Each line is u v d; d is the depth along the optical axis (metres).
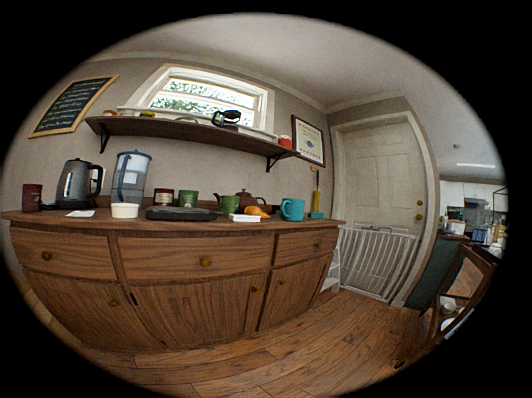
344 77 0.598
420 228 0.698
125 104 0.410
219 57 0.501
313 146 1.154
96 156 0.432
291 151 0.777
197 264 0.338
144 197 0.581
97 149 0.425
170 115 0.572
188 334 0.324
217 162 0.772
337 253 1.137
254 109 0.901
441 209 1.782
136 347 0.191
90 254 0.198
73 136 0.309
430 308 0.340
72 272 0.158
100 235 0.220
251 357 0.353
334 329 0.546
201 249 0.342
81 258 0.182
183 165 0.682
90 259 0.196
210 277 0.379
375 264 0.989
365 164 1.129
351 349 0.305
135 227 0.248
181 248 0.317
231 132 0.582
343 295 0.984
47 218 0.122
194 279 0.355
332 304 0.867
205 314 0.361
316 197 1.151
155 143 0.586
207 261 0.324
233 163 0.819
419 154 0.654
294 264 0.538
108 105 0.360
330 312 0.758
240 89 0.833
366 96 0.770
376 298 0.798
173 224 0.291
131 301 0.254
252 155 0.875
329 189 1.328
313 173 1.184
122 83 0.327
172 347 0.273
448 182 1.596
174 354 0.291
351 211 1.270
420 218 0.675
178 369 0.178
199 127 0.519
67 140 0.292
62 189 0.243
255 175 0.901
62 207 0.243
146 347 0.216
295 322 0.685
